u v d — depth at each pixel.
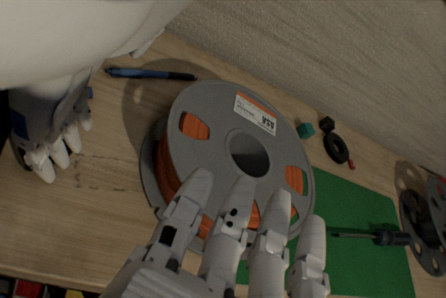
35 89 0.160
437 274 0.684
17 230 0.290
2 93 0.318
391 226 0.654
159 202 0.386
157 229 0.130
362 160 0.704
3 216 0.288
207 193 0.158
